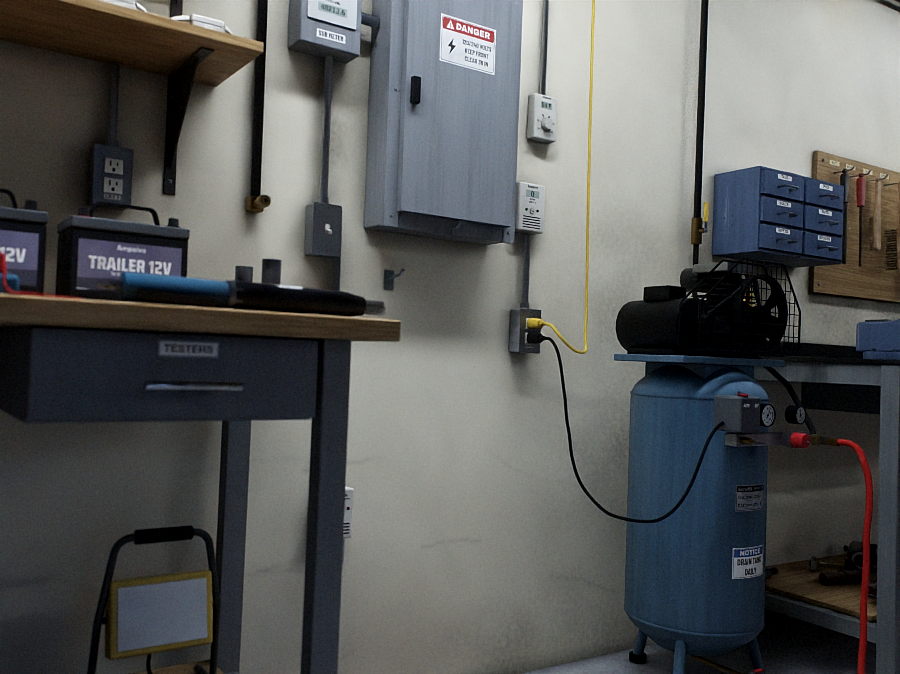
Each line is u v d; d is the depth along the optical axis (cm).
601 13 245.5
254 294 130.7
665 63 260.4
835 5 309.4
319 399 139.4
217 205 182.7
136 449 173.5
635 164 253.3
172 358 125.1
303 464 193.8
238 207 185.3
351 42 192.8
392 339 140.1
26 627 162.5
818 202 274.2
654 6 257.6
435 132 198.3
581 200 241.3
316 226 190.5
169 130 176.9
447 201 200.2
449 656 216.2
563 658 237.5
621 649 250.0
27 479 162.5
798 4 297.3
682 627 210.9
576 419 240.3
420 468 211.3
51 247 164.7
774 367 251.4
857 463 317.9
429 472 212.8
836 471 310.5
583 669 234.2
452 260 216.7
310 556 139.4
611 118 247.8
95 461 169.1
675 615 211.8
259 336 141.4
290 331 130.0
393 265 207.0
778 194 262.7
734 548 210.5
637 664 239.9
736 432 200.7
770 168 261.7
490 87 207.2
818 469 304.4
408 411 209.4
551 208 235.1
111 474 170.8
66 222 145.3
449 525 216.2
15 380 125.2
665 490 214.5
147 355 123.2
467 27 203.3
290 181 192.1
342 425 140.5
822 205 275.5
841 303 312.3
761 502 215.9
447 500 215.9
